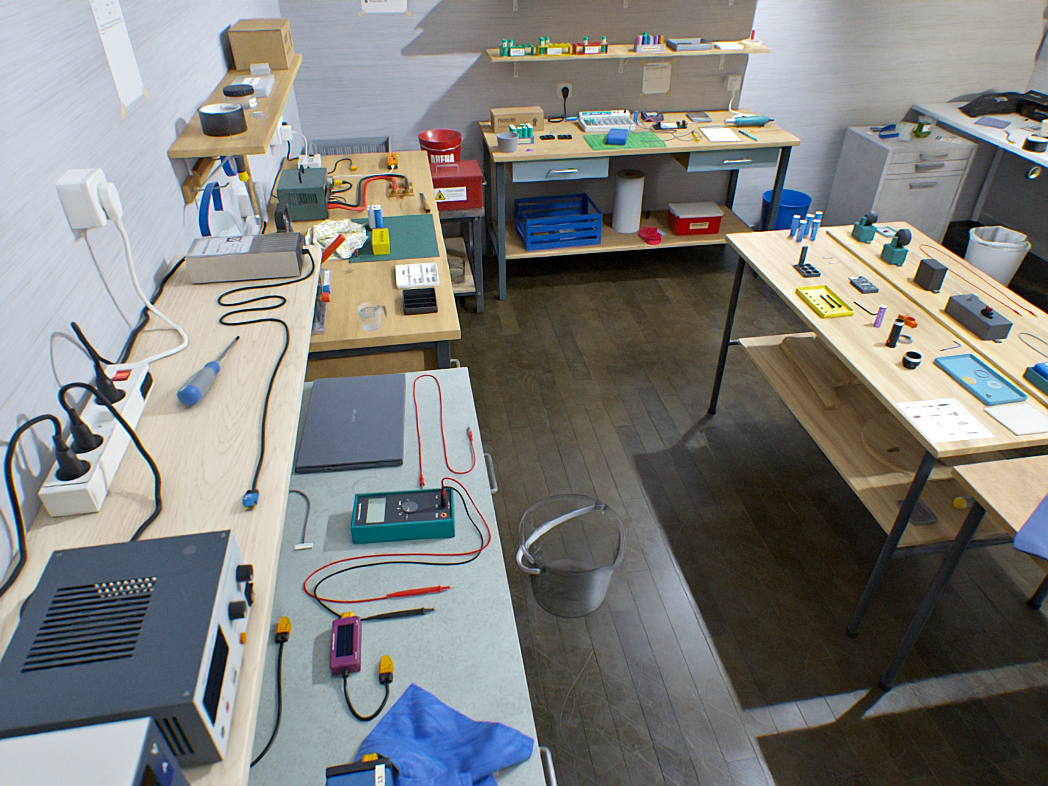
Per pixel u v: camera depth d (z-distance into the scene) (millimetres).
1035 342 1939
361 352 1839
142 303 1289
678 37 3631
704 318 3556
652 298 3725
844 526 2417
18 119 932
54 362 961
